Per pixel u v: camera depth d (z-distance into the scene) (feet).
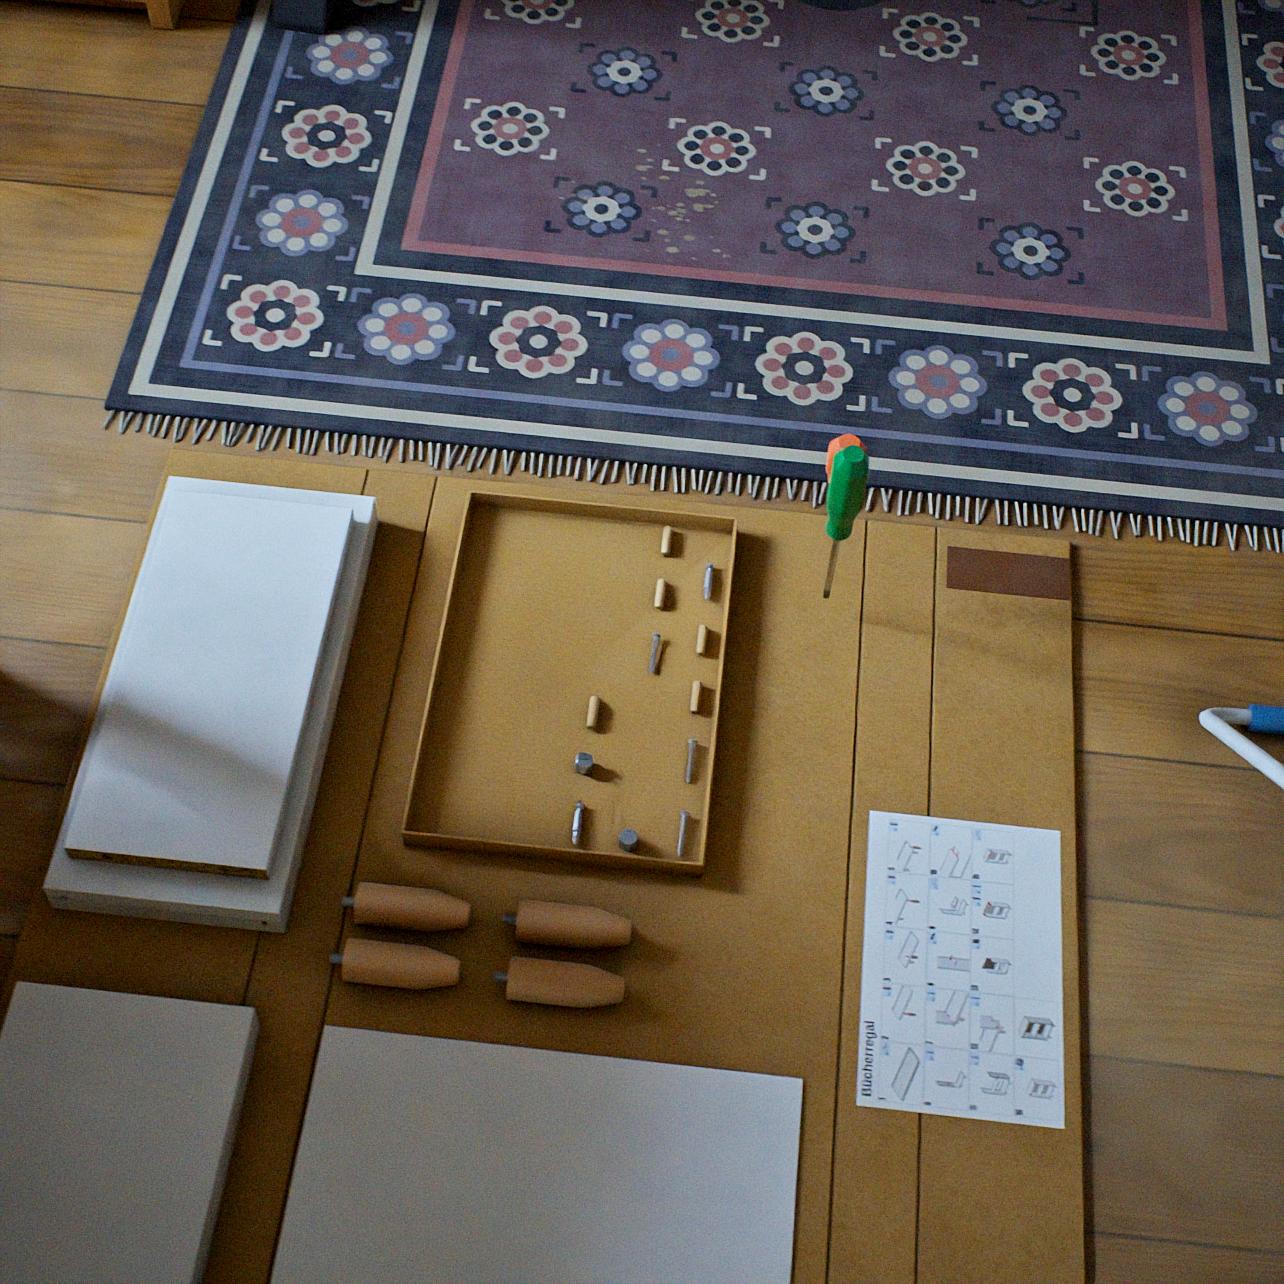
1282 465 6.139
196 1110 4.761
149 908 5.116
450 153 6.809
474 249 6.556
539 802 5.386
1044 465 6.111
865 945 5.184
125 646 5.500
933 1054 5.020
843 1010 5.083
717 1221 4.757
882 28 7.246
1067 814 5.425
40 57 7.055
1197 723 5.626
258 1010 5.034
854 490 5.241
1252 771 5.542
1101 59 7.186
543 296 6.446
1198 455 6.152
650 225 6.643
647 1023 5.046
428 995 5.071
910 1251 4.739
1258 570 5.937
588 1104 4.911
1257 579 5.918
